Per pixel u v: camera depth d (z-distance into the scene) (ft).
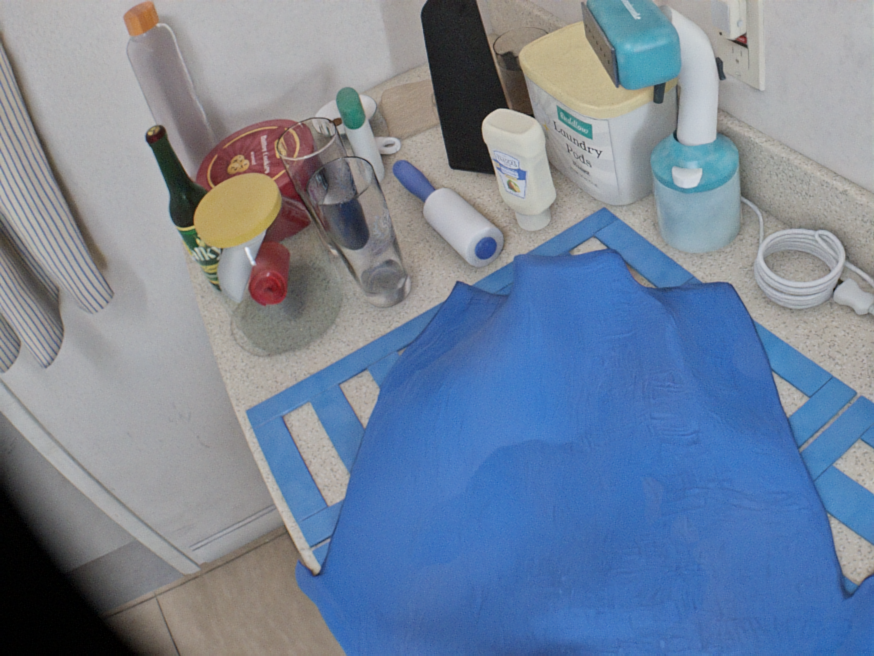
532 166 2.618
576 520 1.724
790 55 2.495
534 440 1.924
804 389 2.120
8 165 2.050
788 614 1.468
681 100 2.516
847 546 1.655
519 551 1.619
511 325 2.124
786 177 2.663
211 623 3.132
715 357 2.214
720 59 2.499
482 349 2.082
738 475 1.813
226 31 3.069
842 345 2.276
